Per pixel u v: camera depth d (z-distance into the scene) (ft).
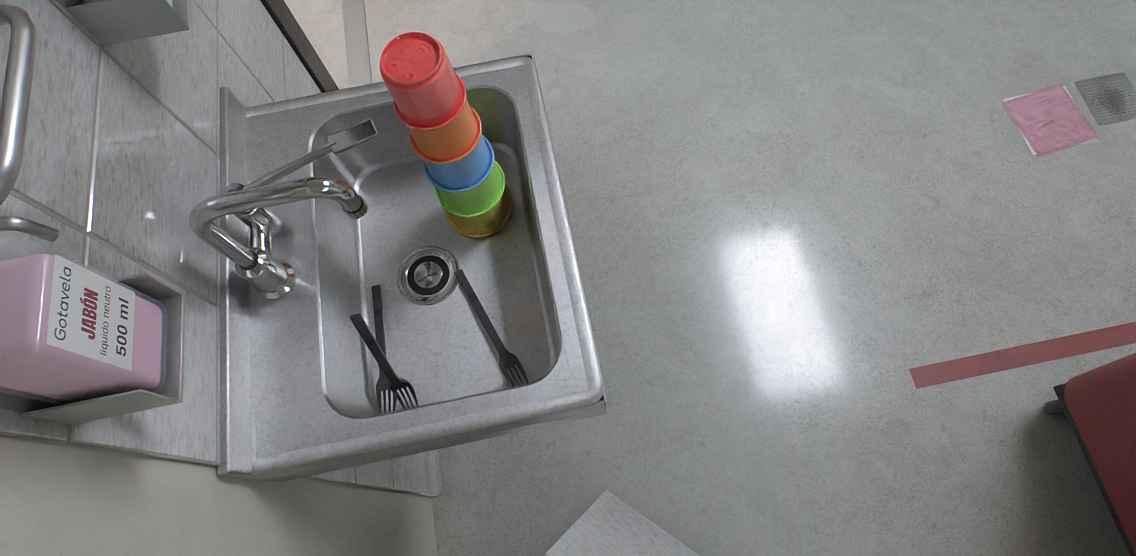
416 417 2.444
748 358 5.300
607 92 6.238
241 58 3.094
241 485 2.405
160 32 2.068
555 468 5.064
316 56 4.198
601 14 6.563
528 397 2.453
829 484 4.945
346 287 2.909
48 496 1.559
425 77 2.090
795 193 5.792
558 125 6.132
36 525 1.511
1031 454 4.962
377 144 3.161
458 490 5.037
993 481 4.907
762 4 6.525
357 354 2.862
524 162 2.887
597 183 5.905
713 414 5.157
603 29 6.497
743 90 6.184
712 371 5.275
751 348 5.327
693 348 5.346
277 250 2.705
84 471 1.683
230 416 2.325
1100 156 5.800
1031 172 5.772
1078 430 4.500
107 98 2.039
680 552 4.286
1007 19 6.346
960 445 5.005
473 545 4.897
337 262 2.876
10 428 1.471
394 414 2.451
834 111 6.066
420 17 6.642
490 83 2.950
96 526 1.687
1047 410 4.943
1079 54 6.176
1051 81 6.085
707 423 5.135
